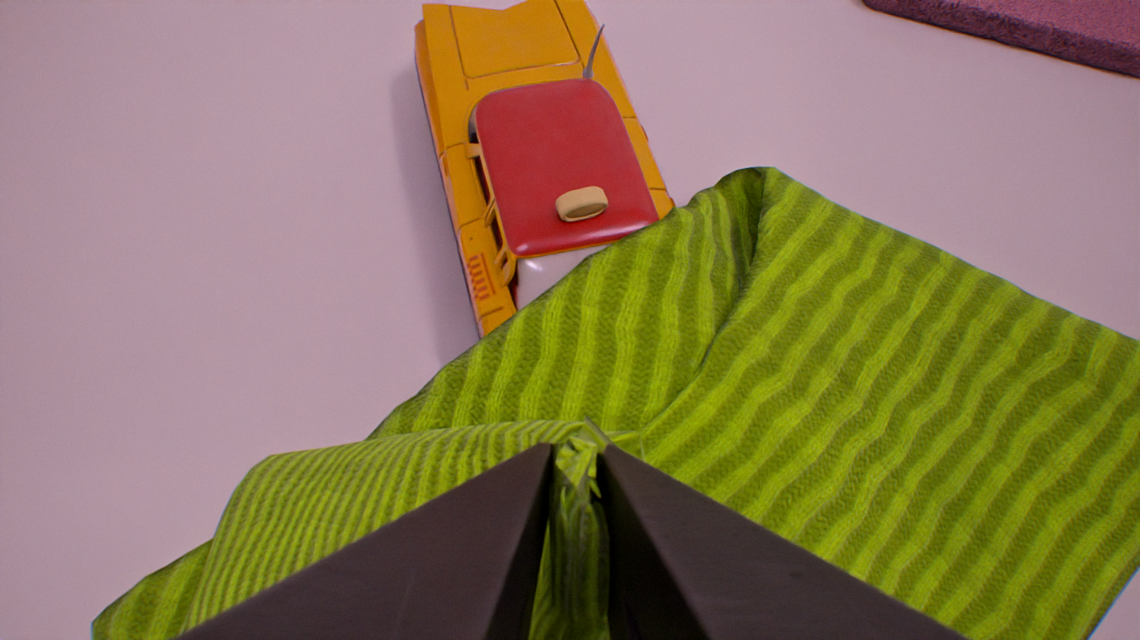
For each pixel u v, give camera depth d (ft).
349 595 0.181
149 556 0.477
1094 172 0.645
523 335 0.455
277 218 0.585
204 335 0.541
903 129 0.655
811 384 0.457
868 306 0.491
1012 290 0.529
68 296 0.549
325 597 0.179
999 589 0.474
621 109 0.558
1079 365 0.508
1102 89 0.686
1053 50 0.693
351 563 0.197
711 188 0.552
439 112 0.550
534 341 0.454
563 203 0.471
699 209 0.524
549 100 0.523
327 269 0.569
